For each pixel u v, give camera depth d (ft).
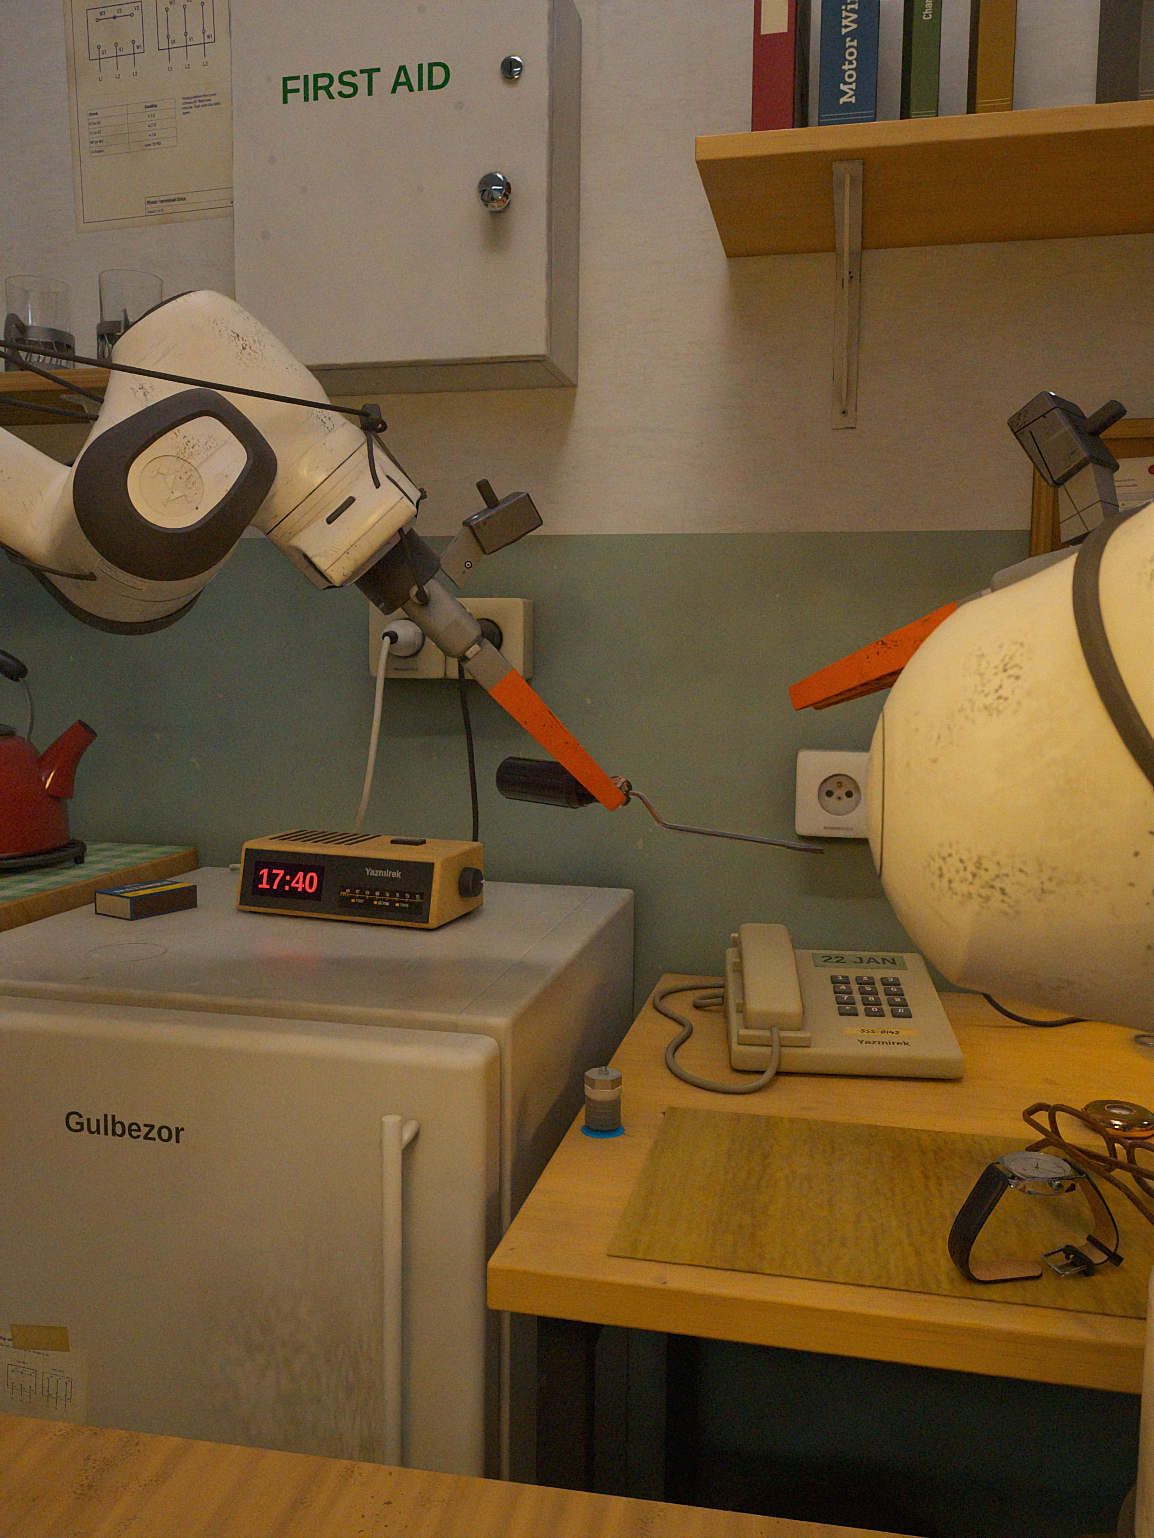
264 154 3.904
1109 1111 2.894
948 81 3.847
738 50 3.975
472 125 3.752
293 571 4.475
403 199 3.820
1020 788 0.829
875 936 4.138
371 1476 1.806
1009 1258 2.258
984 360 3.898
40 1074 2.746
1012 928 0.864
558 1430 2.354
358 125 3.829
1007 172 3.296
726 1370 4.392
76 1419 2.796
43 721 4.757
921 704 0.913
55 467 2.485
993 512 3.934
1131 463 3.794
